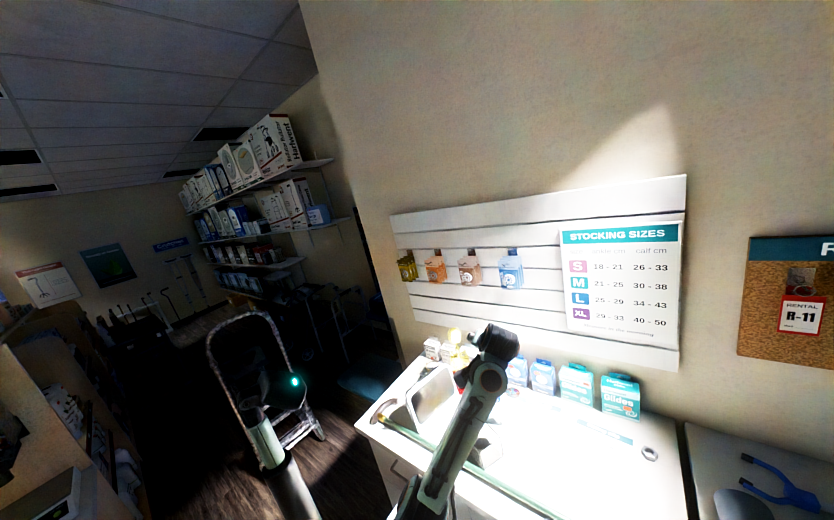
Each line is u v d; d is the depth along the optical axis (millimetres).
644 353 767
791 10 463
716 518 584
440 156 963
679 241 634
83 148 2841
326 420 2267
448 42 814
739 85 522
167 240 5479
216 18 1521
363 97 1079
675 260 650
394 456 917
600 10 599
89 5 1254
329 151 2731
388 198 1188
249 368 2817
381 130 1082
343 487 1714
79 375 1930
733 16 499
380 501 1588
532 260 871
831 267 522
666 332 712
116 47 1553
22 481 1043
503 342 397
